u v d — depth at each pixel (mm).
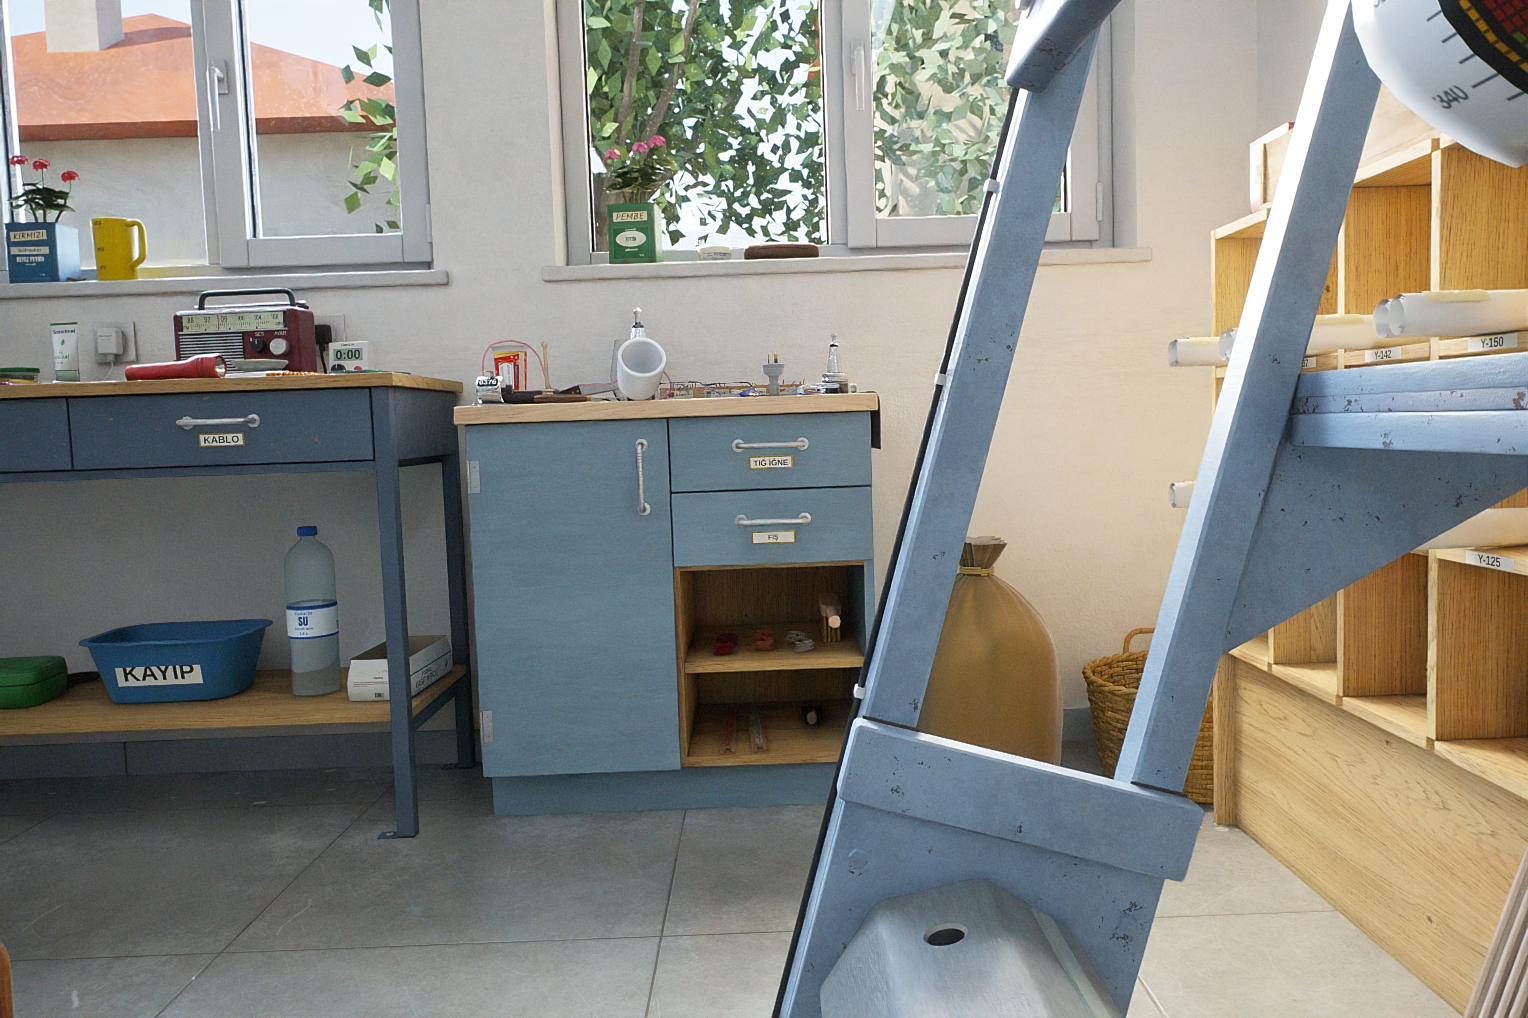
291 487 2301
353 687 1985
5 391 1835
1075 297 2292
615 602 1921
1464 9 218
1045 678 1959
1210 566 828
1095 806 814
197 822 2025
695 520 1912
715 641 2149
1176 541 2330
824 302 2286
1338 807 1506
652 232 2279
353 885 1717
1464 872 1236
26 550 2303
